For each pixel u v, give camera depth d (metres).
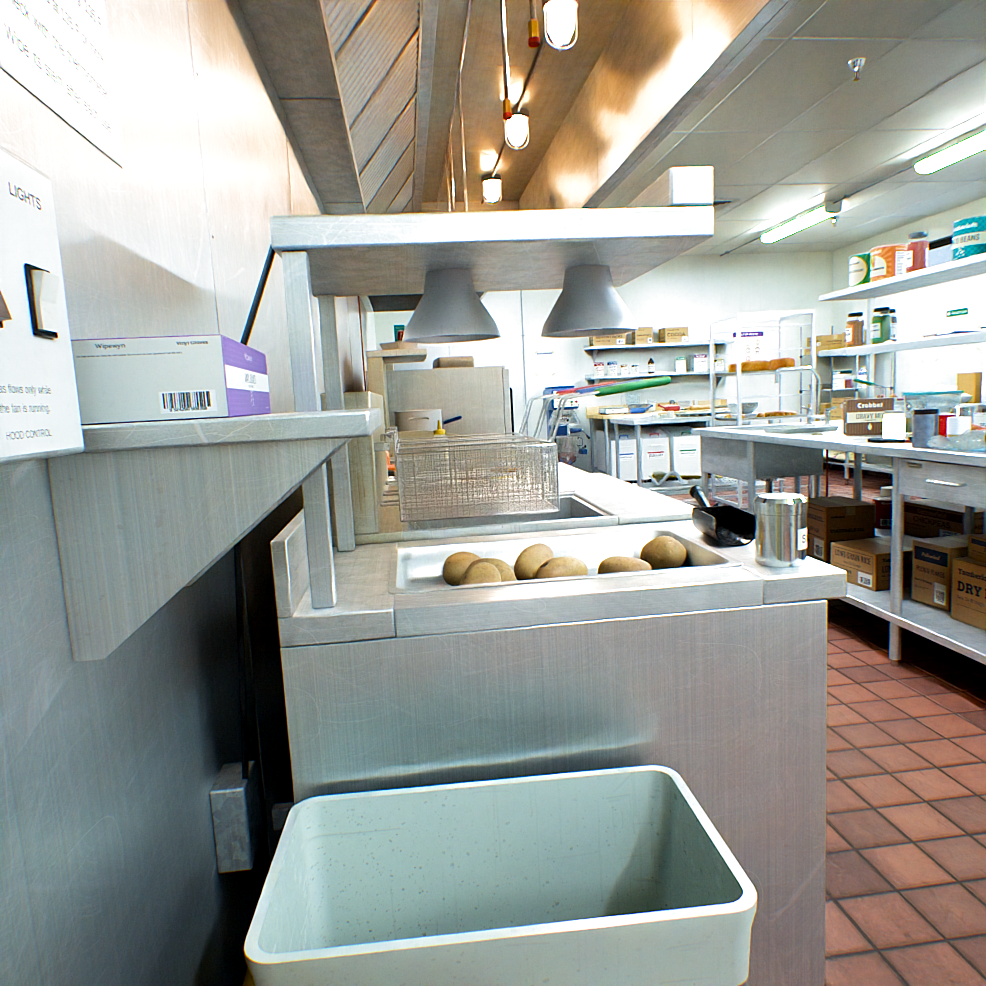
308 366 0.921
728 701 1.015
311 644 0.935
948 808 1.960
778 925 1.068
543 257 1.033
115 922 0.667
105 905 0.649
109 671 0.689
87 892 0.617
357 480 1.391
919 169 5.469
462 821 0.951
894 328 3.753
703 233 0.951
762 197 6.417
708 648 1.001
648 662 0.993
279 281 1.839
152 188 0.907
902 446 2.775
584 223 0.931
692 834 0.873
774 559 1.049
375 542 1.410
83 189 0.703
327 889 0.944
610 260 1.084
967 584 2.736
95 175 0.734
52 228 0.515
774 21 1.725
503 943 0.680
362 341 5.378
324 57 1.813
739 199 6.414
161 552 0.616
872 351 3.527
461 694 0.966
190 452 0.609
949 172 5.932
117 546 0.611
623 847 0.974
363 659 0.945
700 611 0.994
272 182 1.833
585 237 0.933
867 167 5.670
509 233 0.921
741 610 1.000
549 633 0.971
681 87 2.256
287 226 0.888
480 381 4.419
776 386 9.367
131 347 0.598
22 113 0.595
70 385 0.527
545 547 1.258
